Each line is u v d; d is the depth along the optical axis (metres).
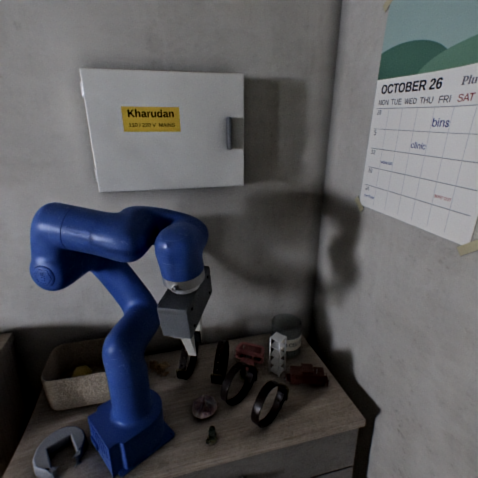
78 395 0.797
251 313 1.065
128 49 0.737
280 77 0.842
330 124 0.917
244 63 0.809
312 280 1.084
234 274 0.999
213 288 0.996
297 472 0.801
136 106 0.697
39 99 0.725
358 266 0.852
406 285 0.698
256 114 0.856
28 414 0.939
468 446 0.605
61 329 0.913
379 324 0.796
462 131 0.544
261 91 0.841
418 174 0.638
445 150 0.577
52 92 0.727
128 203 0.846
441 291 0.614
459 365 0.594
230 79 0.727
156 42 0.746
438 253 0.612
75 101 0.743
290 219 0.986
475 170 0.529
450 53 0.556
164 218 0.601
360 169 0.807
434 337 0.641
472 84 0.525
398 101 0.670
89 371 0.887
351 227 0.864
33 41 0.692
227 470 0.735
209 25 0.762
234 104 0.747
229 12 0.764
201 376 0.914
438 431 0.659
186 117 0.729
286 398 0.803
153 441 0.705
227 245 0.960
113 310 0.935
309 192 0.972
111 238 0.538
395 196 0.701
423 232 0.641
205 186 0.791
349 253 0.885
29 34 0.687
